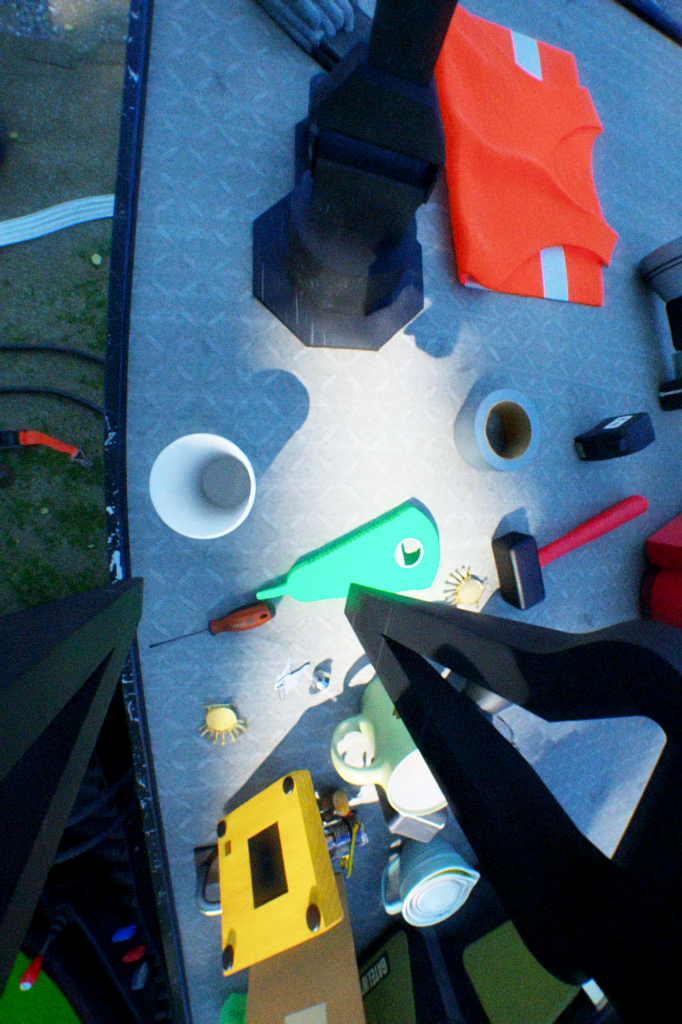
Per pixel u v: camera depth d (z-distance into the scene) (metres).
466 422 0.356
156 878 0.328
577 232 0.400
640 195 0.439
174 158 0.283
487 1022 0.317
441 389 0.377
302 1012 0.271
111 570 0.295
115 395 0.283
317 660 0.368
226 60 0.284
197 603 0.330
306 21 0.281
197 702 0.337
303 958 0.312
